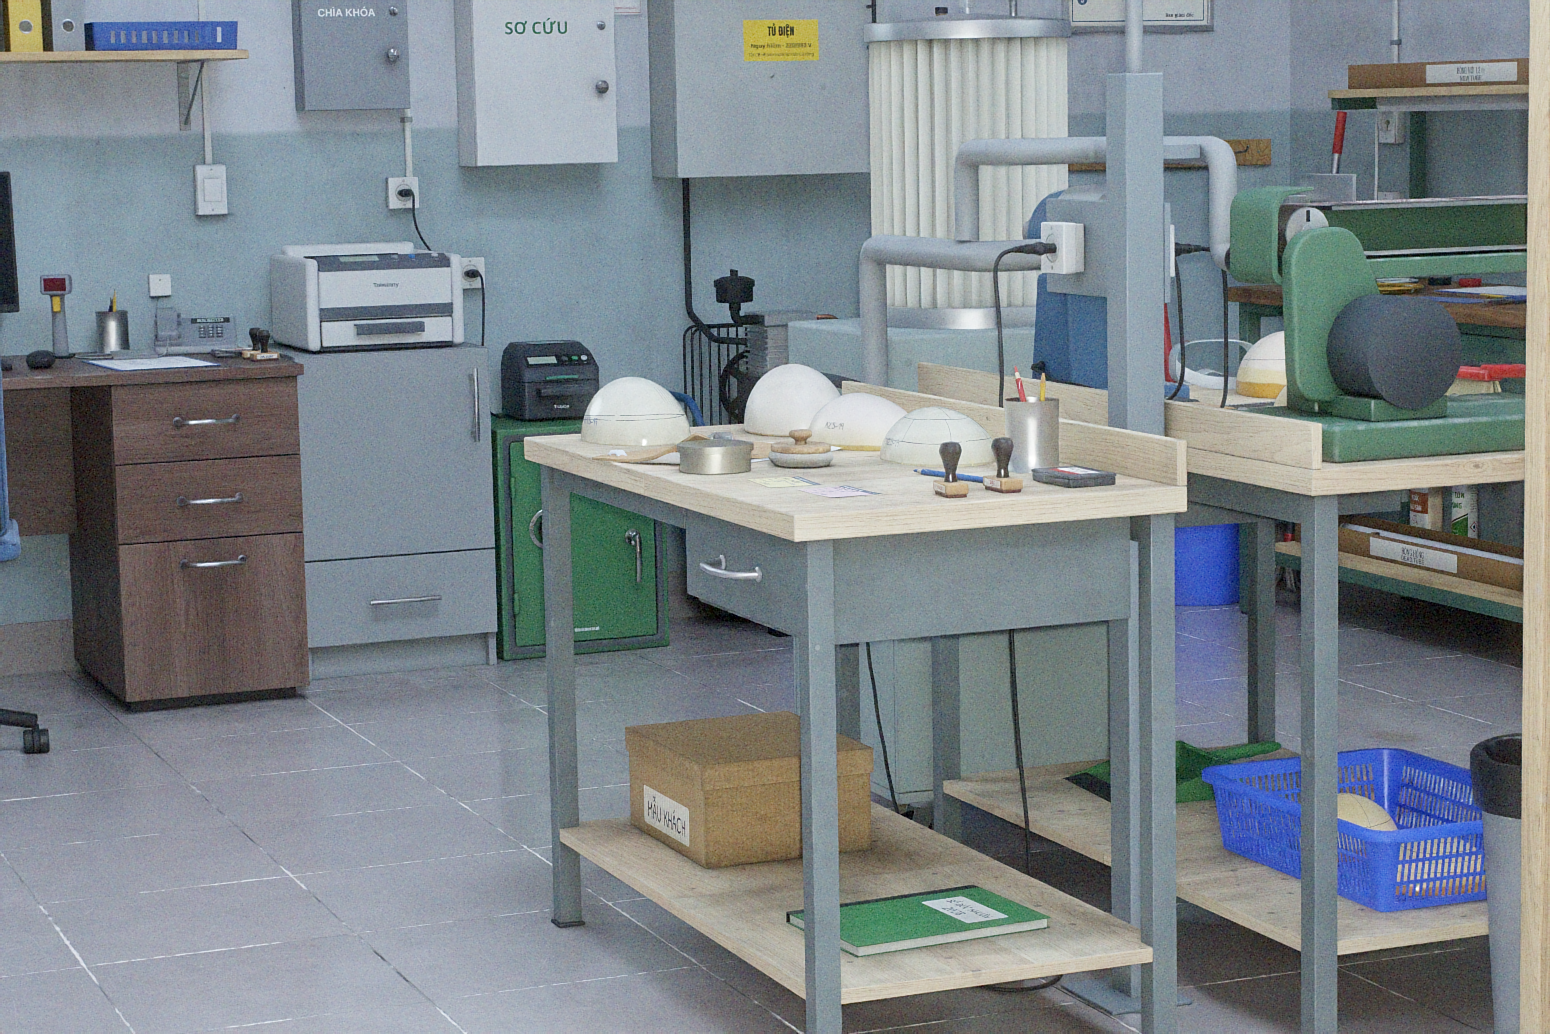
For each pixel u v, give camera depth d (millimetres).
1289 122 8548
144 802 5978
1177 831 4866
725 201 7952
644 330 7908
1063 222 4632
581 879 5304
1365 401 4211
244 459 6882
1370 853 4347
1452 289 7474
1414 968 4660
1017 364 5376
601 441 4789
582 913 5077
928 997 4558
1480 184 7758
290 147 7515
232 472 6875
